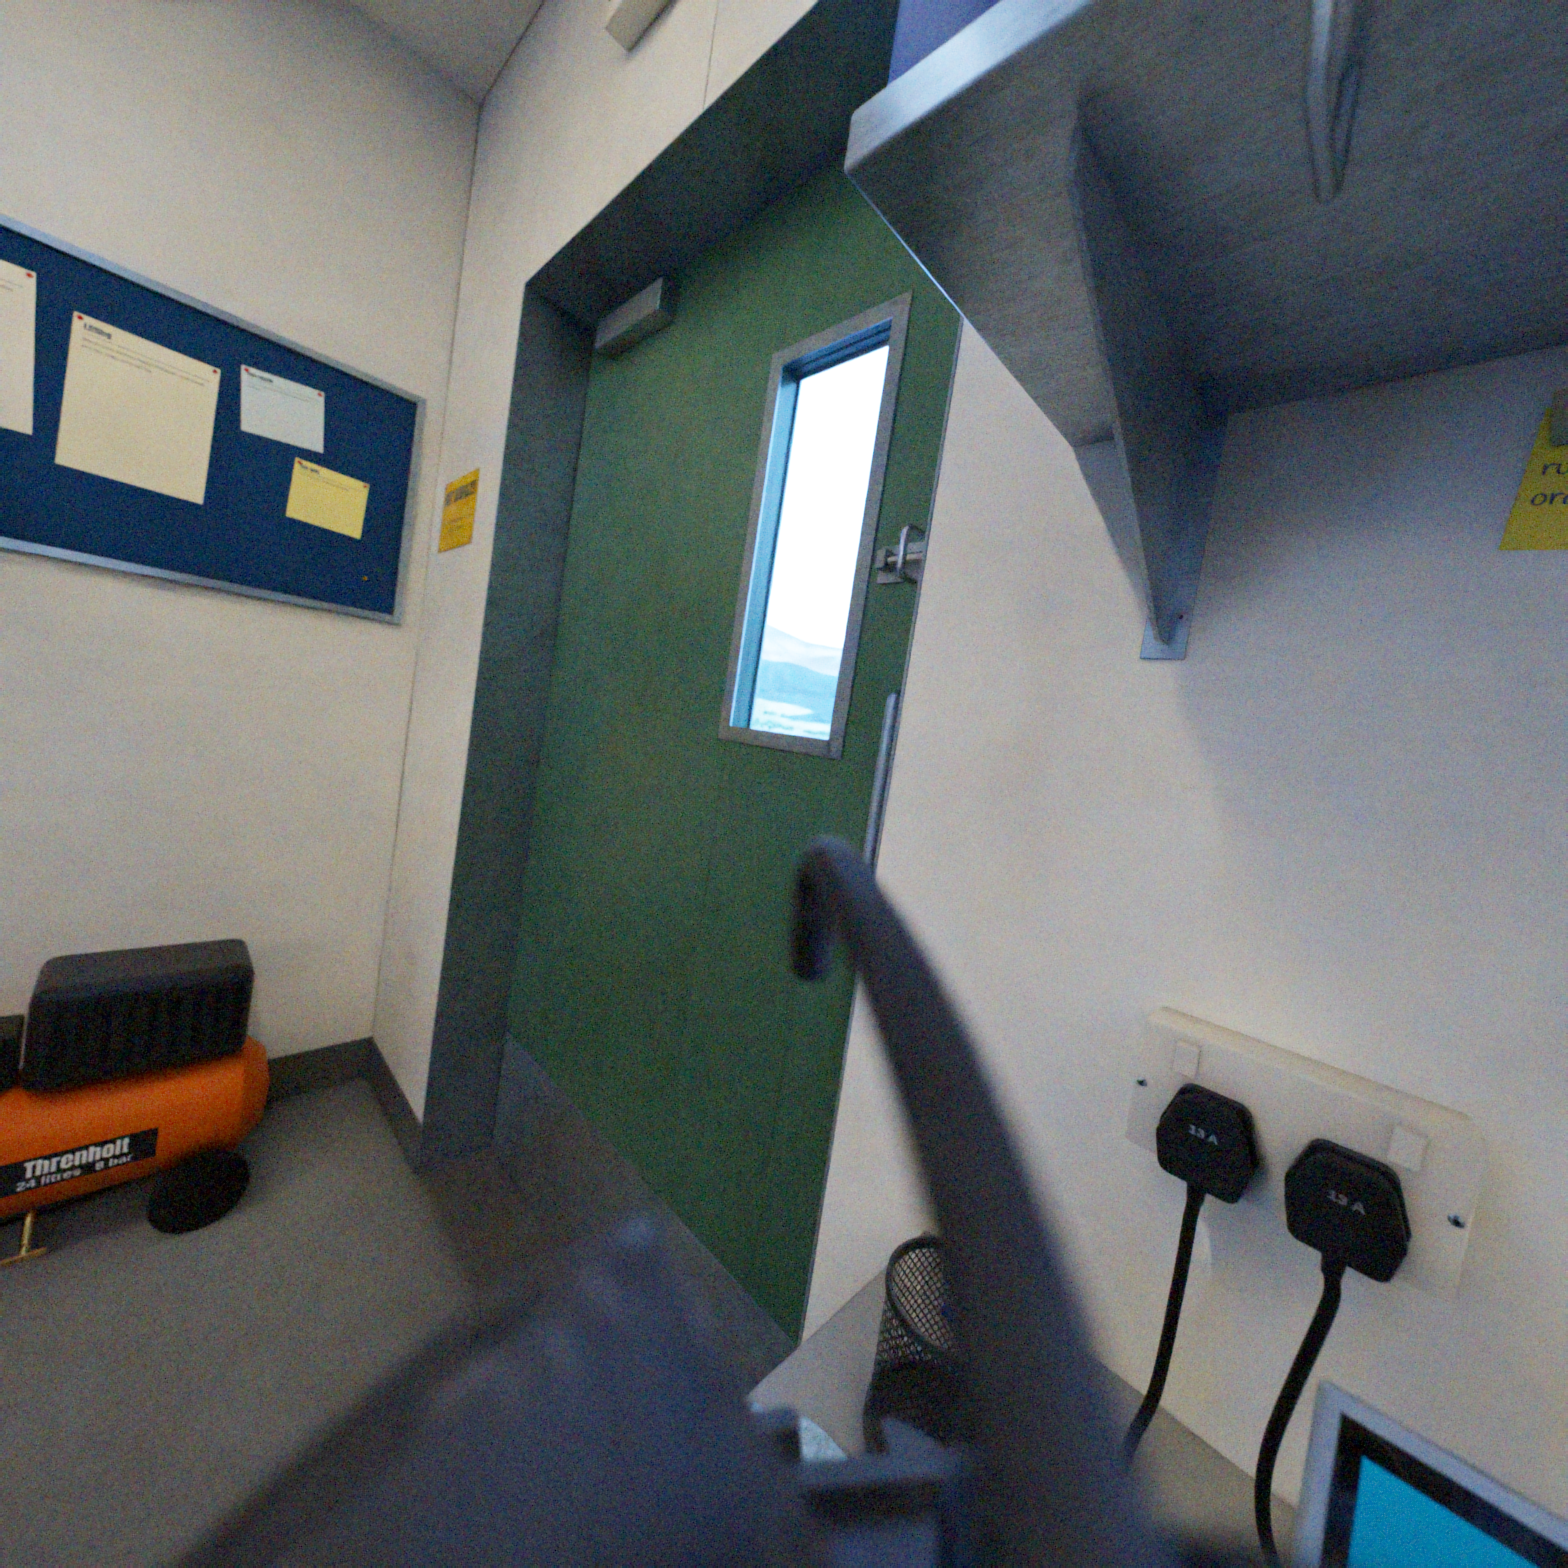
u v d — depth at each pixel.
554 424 1.398
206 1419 0.914
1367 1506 0.188
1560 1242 0.305
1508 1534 0.173
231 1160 1.230
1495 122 0.225
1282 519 0.399
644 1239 0.055
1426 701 0.349
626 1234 0.055
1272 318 0.331
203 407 1.316
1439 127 0.229
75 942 1.306
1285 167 0.251
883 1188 0.570
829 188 0.928
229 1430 0.905
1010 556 0.525
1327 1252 0.315
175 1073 1.214
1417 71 0.213
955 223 0.299
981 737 0.532
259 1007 1.545
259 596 1.419
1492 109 0.221
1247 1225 0.388
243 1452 0.882
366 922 1.686
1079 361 0.387
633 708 1.209
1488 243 0.271
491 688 1.383
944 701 0.559
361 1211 1.303
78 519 1.218
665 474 1.184
